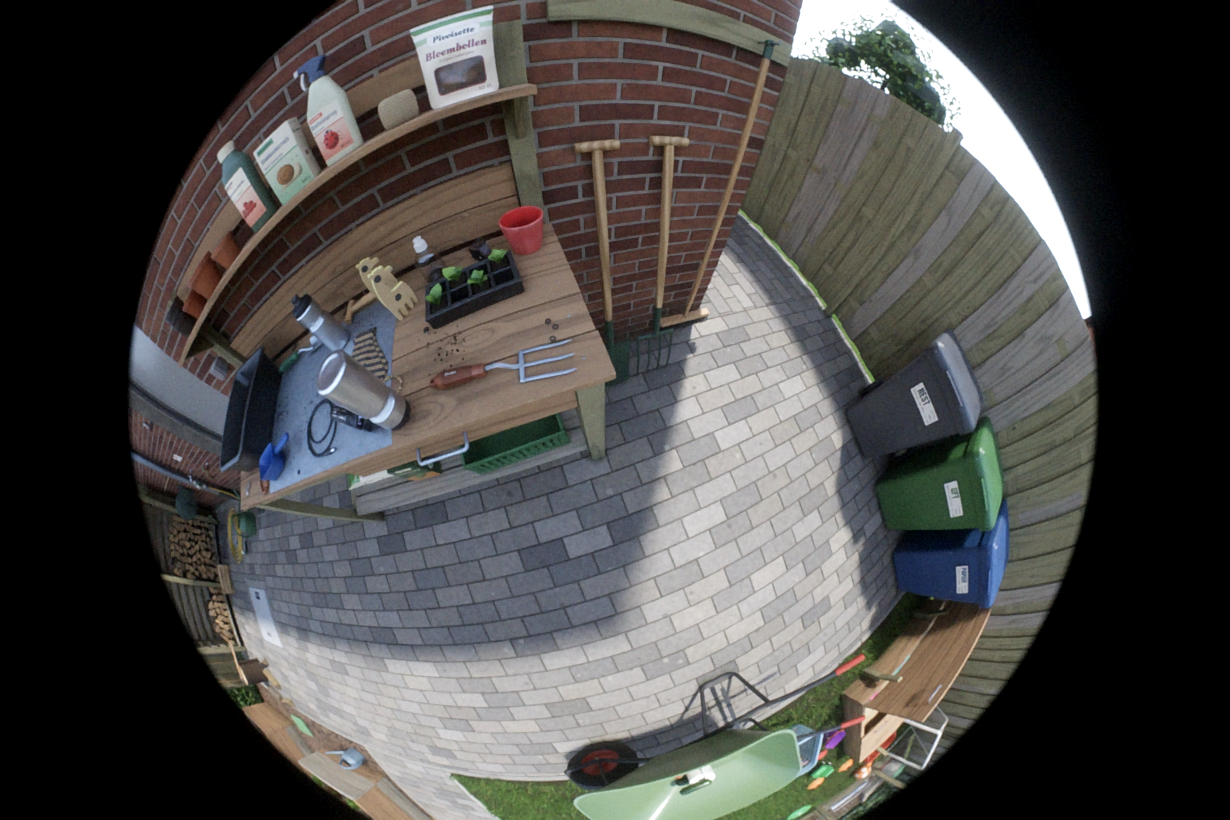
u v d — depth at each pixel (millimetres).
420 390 480
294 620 634
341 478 1168
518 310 551
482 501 1213
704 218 905
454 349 511
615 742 671
